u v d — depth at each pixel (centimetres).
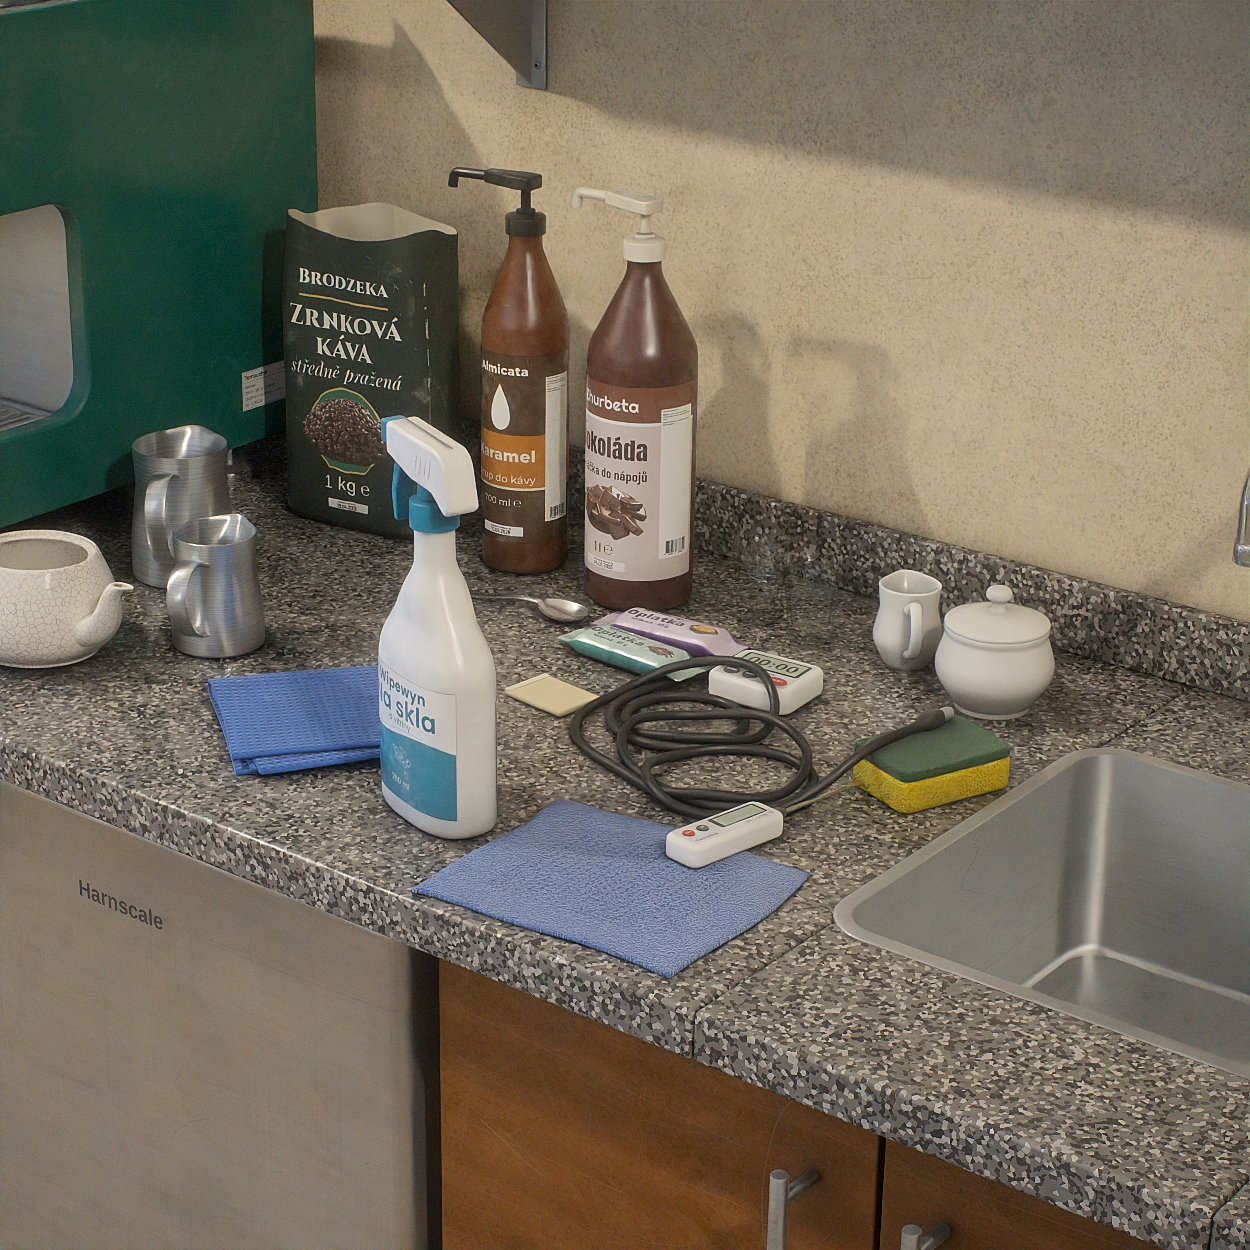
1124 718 211.6
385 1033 194.4
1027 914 203.9
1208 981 206.1
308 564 238.9
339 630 225.5
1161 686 217.3
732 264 234.1
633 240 221.6
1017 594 224.5
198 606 218.2
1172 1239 153.2
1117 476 217.4
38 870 213.7
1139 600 217.8
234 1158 209.1
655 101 234.1
